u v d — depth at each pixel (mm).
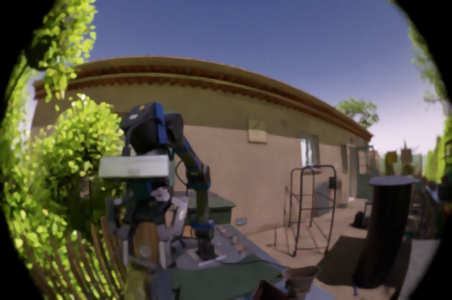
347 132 4255
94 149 530
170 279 361
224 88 2520
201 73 2227
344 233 1817
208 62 2080
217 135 2484
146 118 193
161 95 2212
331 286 756
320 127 3537
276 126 2942
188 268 468
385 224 568
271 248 1886
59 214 531
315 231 2243
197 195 584
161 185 208
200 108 2427
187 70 2181
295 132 3128
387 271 356
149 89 2143
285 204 2841
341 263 1060
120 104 1947
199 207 584
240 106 2695
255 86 2723
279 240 2134
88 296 57
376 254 544
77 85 1521
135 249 357
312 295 252
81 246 106
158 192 199
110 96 1877
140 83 2063
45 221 165
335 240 1686
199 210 584
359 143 4718
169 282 358
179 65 2059
